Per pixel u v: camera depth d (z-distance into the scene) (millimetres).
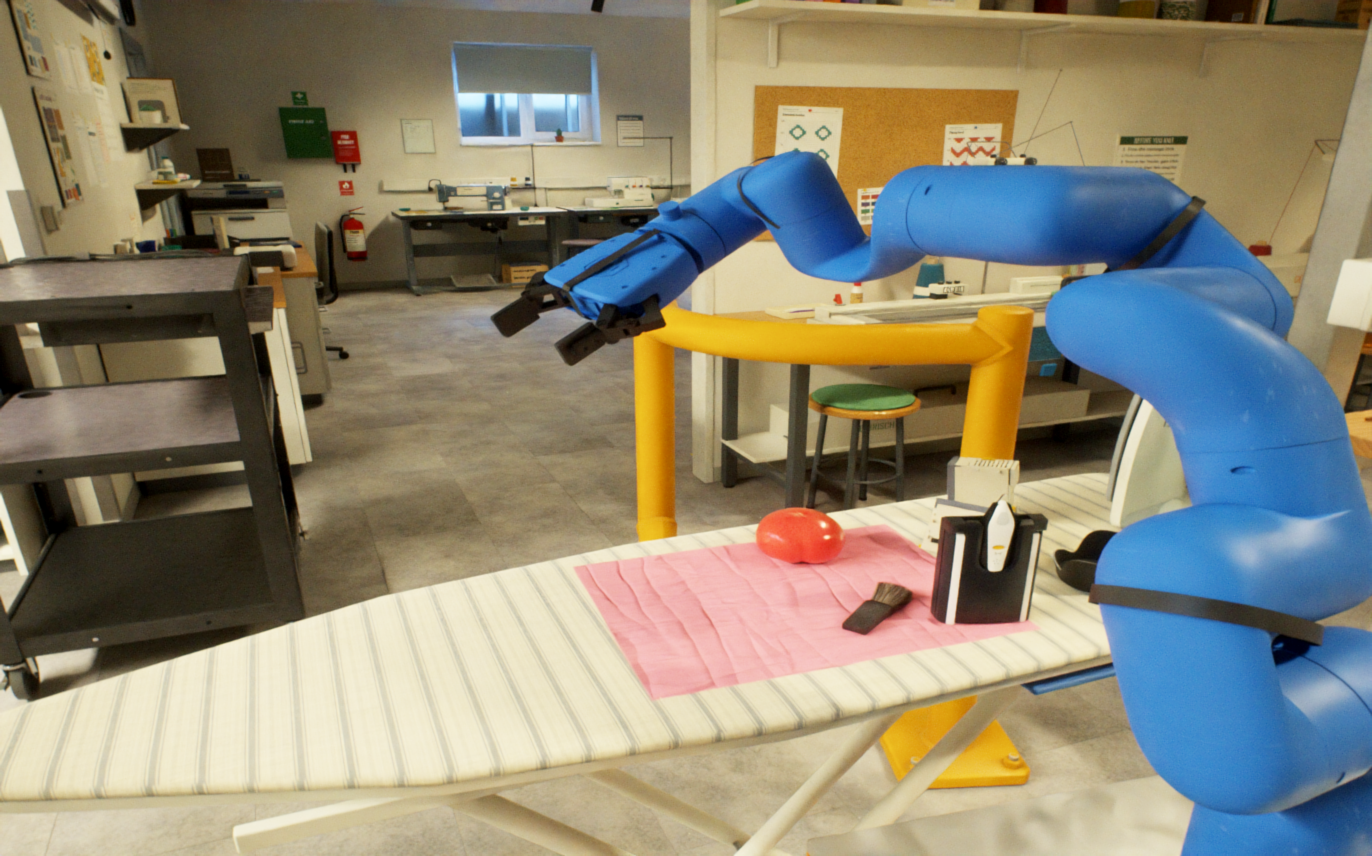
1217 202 3601
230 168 6702
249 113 6891
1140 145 3358
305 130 6939
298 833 642
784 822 1063
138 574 2214
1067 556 939
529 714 708
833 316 2640
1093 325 560
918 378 3412
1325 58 3519
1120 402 3569
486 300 7053
